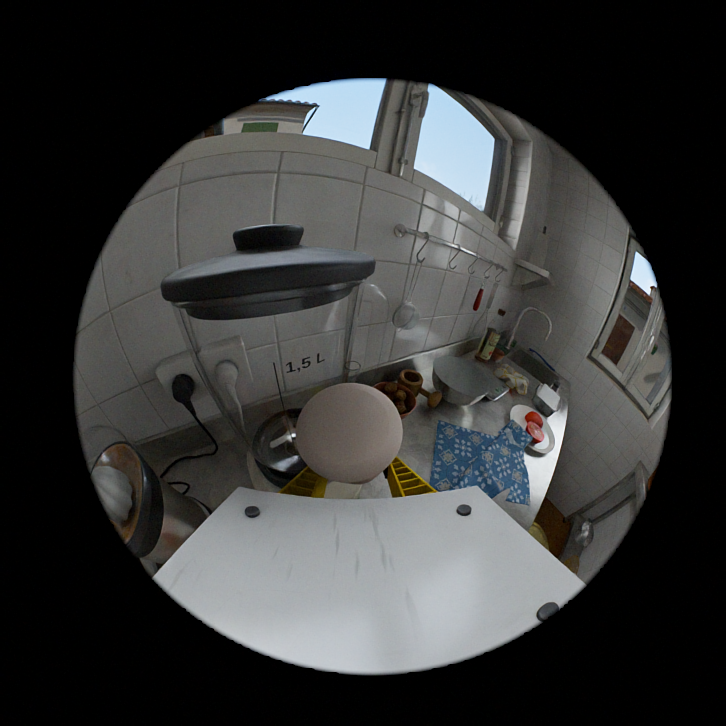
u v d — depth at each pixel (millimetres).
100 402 119
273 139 143
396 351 581
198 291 53
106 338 107
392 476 131
